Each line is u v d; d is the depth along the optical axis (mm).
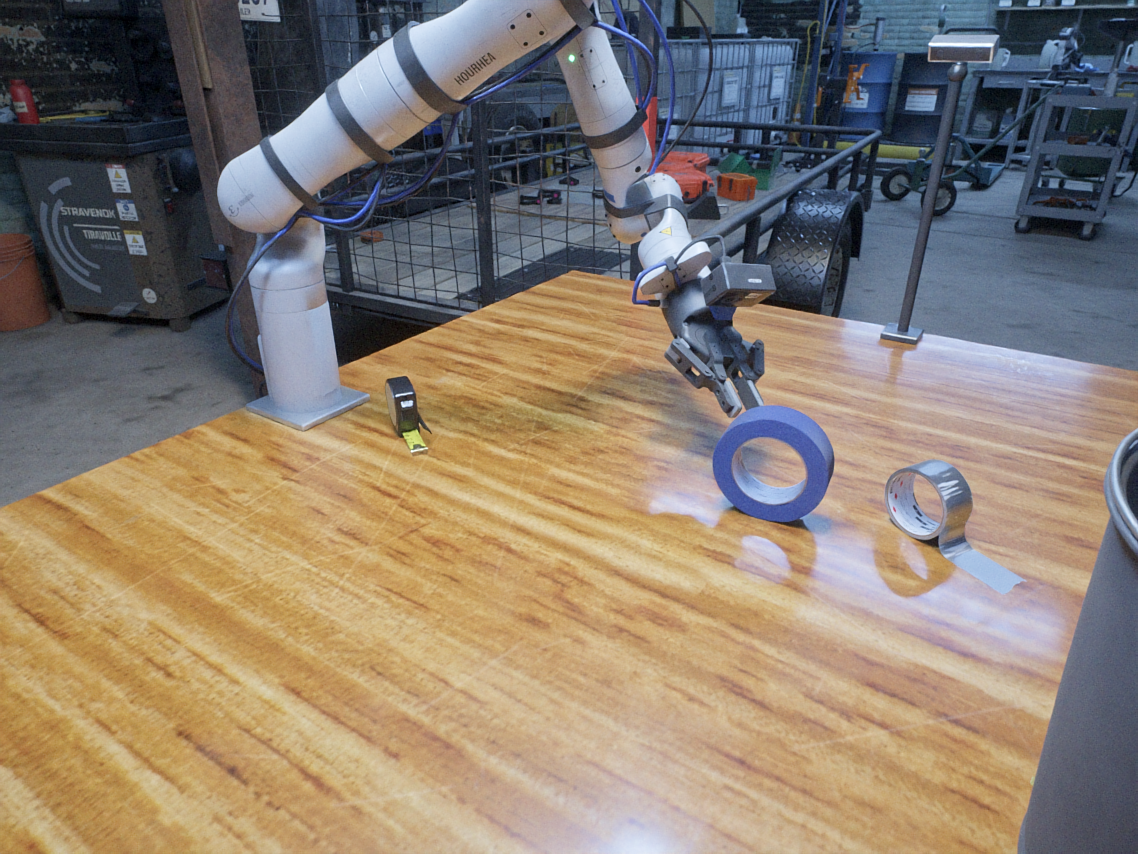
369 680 618
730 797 525
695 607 699
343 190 897
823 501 859
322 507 845
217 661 637
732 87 7143
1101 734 374
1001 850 492
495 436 996
